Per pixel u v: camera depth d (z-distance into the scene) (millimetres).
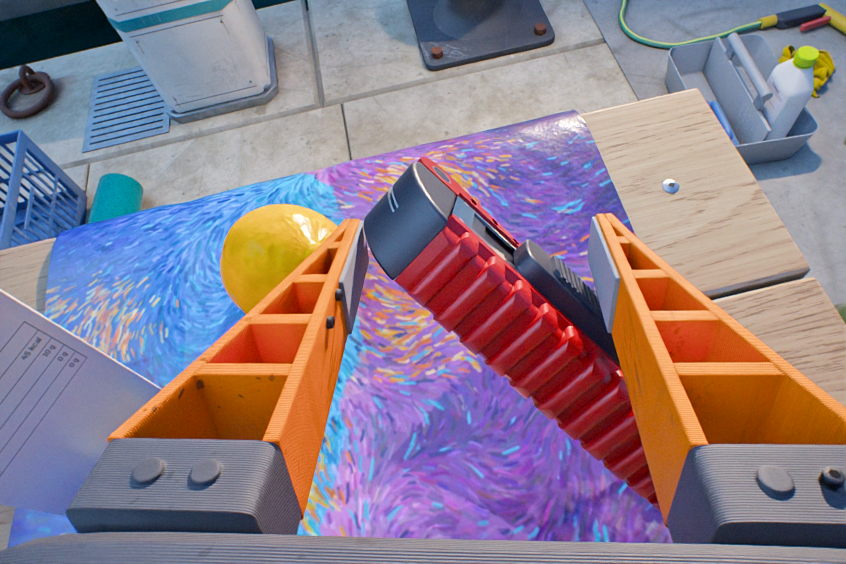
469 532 245
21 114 1699
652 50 1555
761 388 94
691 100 353
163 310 318
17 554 68
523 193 327
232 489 79
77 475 252
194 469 81
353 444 272
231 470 82
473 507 249
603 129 350
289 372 99
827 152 1330
